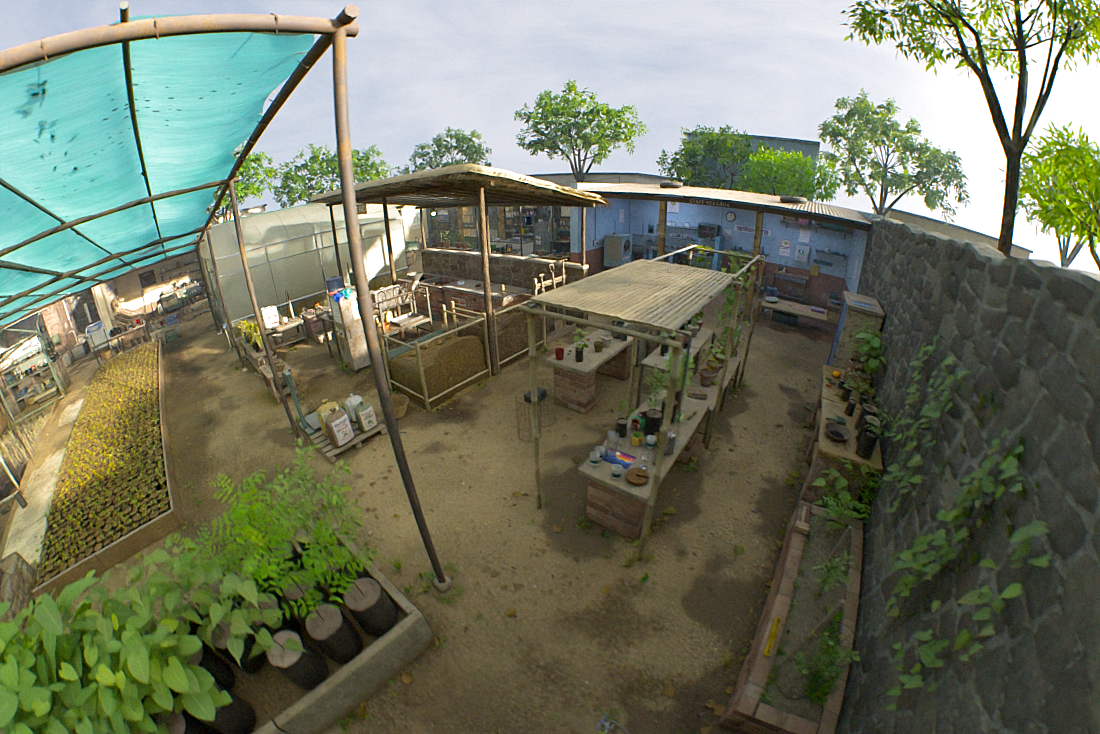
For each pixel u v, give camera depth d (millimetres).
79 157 929
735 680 1820
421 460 3962
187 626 1175
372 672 1756
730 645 2059
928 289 2224
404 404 4817
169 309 10970
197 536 2696
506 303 6719
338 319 5507
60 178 958
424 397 4743
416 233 16832
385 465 3877
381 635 1920
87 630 813
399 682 1895
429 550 2380
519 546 2974
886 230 4023
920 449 1686
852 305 3759
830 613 1585
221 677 1338
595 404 4920
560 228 13096
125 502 2631
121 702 637
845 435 2797
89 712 507
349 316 5452
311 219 8128
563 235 13234
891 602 1250
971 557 890
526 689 1913
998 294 1127
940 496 1383
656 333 5744
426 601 2479
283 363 4971
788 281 9235
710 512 3195
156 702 763
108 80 644
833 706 1287
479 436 4357
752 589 2432
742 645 2040
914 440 1837
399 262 10255
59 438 3652
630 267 3275
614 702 1813
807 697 1405
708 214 9930
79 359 7324
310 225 8030
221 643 1385
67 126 664
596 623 2327
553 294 2528
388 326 6223
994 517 823
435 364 4797
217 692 1107
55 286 3242
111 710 572
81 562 1777
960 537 931
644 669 1997
